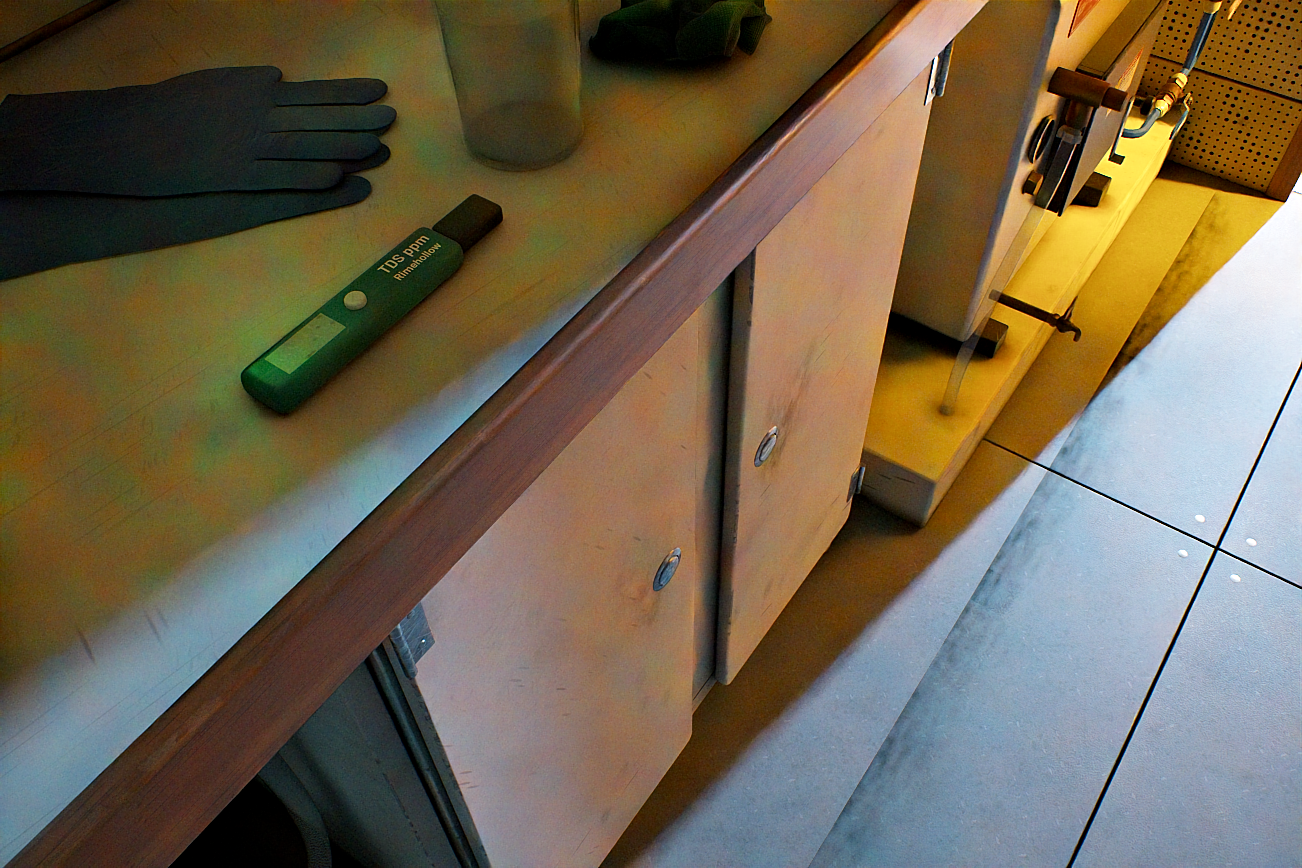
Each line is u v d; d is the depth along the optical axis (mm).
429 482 432
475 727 670
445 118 617
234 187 574
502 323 516
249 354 508
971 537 1385
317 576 406
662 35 625
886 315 1041
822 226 786
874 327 1025
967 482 1438
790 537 1115
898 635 1303
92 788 358
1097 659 1277
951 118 1199
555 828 895
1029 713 1238
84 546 444
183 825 390
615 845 1158
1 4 706
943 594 1335
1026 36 1088
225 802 406
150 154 592
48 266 547
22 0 708
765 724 1238
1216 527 1385
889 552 1375
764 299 755
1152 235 1725
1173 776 1189
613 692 863
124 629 419
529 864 880
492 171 587
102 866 363
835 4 681
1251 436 1474
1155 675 1263
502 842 803
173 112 616
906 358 1442
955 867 1135
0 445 478
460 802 709
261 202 570
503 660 661
